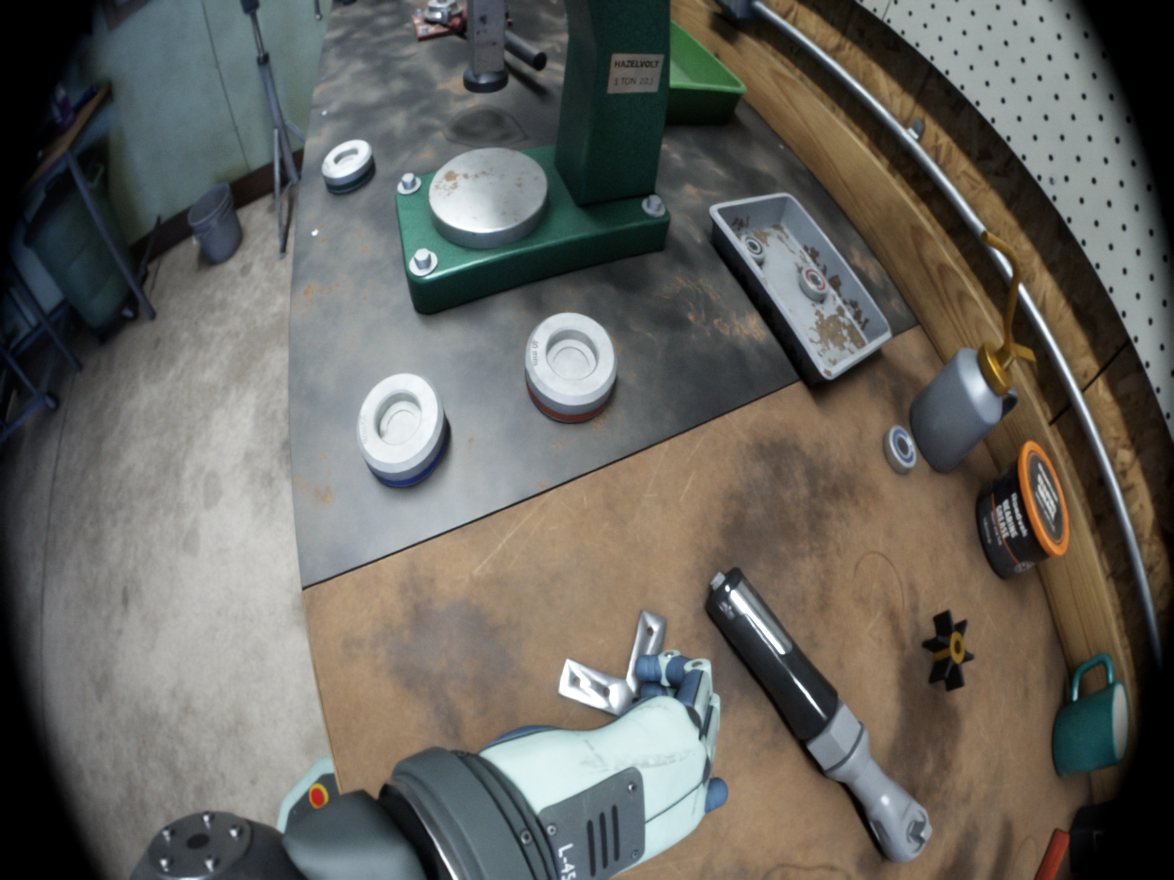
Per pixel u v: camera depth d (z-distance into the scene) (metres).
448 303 0.367
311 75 1.487
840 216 0.543
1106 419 0.239
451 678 0.254
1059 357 0.284
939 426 0.351
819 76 0.518
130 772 0.672
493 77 0.286
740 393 0.375
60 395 1.100
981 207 0.352
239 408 1.265
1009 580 0.330
